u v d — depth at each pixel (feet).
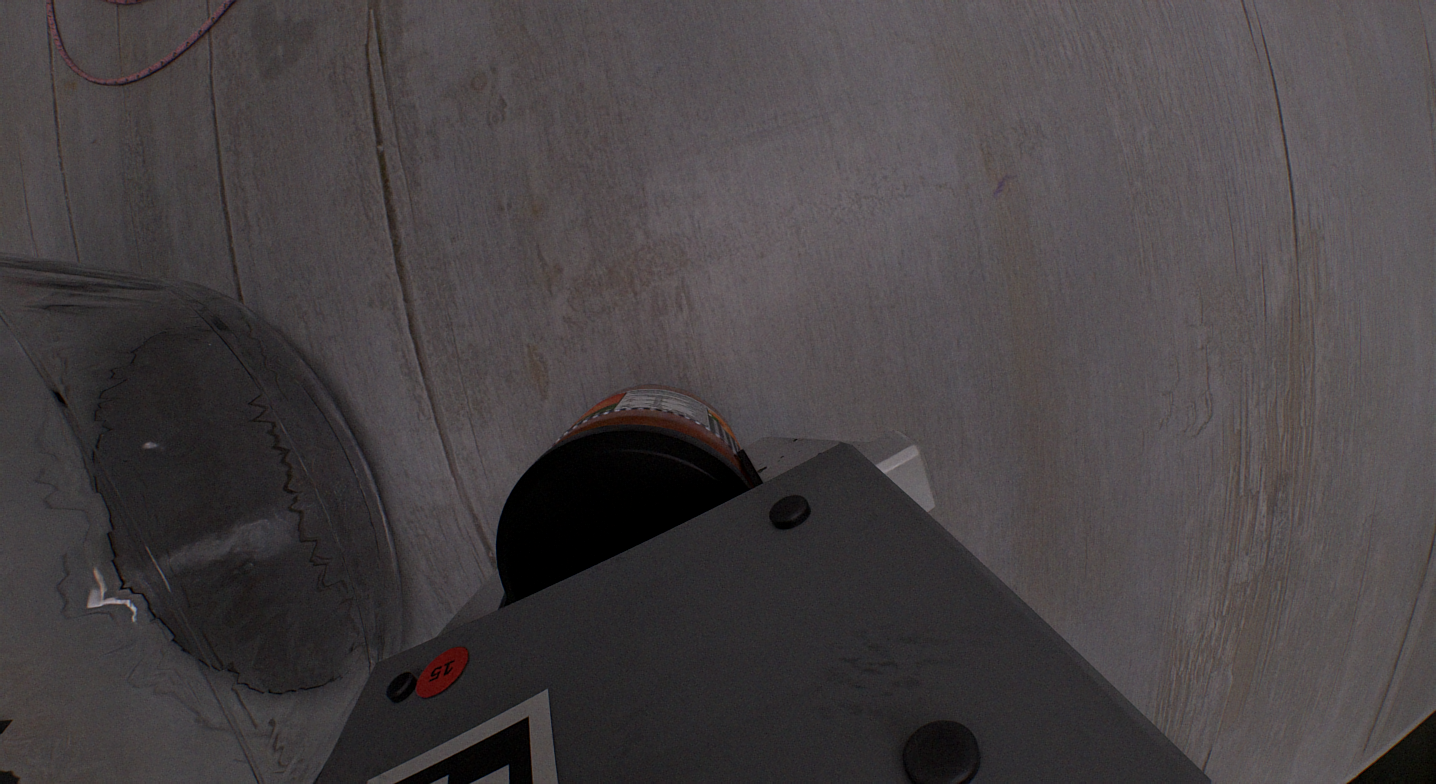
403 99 0.528
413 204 0.553
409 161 0.543
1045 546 0.689
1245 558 0.741
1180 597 0.738
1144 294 0.632
